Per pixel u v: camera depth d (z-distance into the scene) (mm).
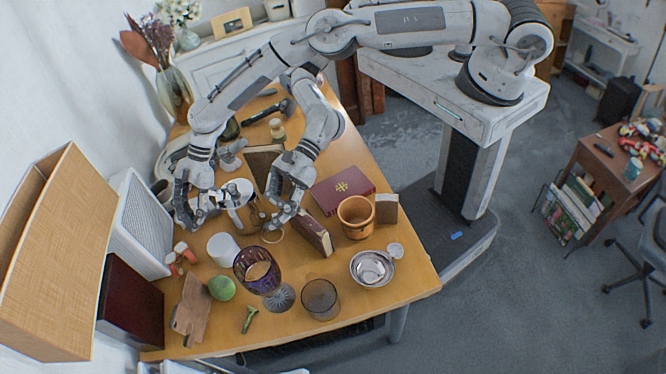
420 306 1296
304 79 893
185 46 1560
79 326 320
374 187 837
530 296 1200
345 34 509
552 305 1134
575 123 2012
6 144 354
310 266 721
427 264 678
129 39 888
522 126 2059
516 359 1014
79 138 627
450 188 1280
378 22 492
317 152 726
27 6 392
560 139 1904
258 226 795
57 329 273
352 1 789
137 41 922
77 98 632
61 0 530
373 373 1112
